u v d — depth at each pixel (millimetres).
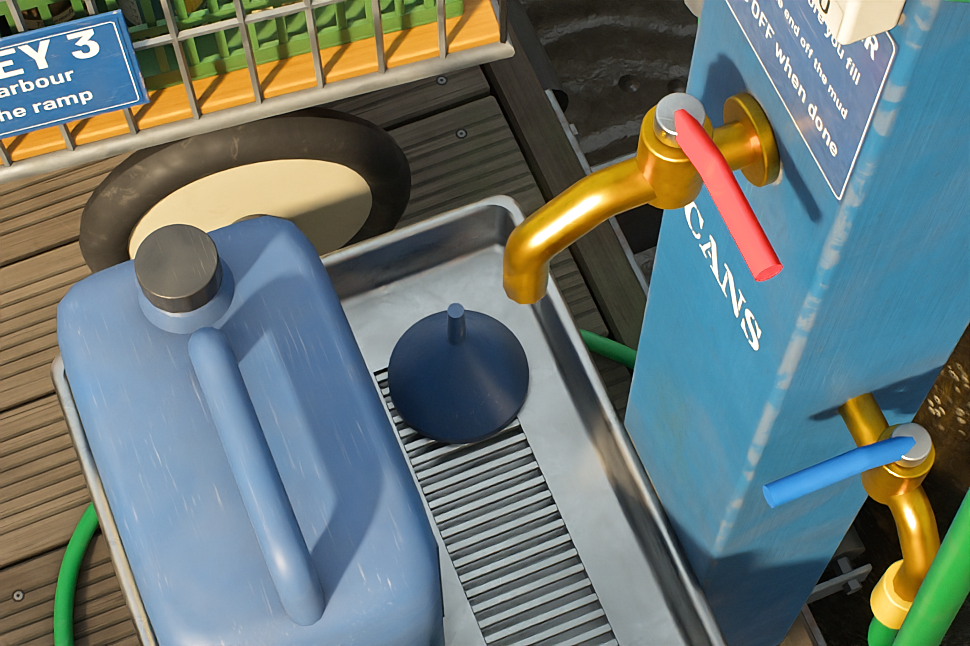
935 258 841
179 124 1390
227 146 1445
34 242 1739
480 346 1331
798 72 742
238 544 1066
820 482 919
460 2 1401
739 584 1290
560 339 1359
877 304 866
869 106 685
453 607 1314
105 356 1117
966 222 814
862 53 674
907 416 1069
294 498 1078
